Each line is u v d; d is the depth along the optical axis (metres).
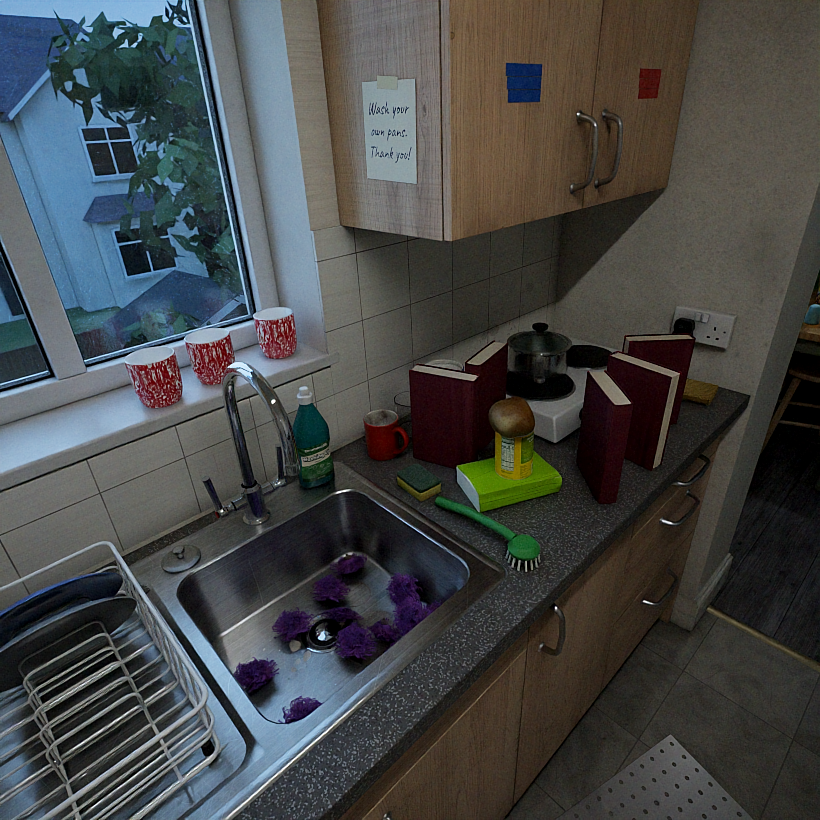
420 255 1.255
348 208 1.045
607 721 1.571
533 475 1.067
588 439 1.078
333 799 0.609
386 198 0.956
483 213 0.914
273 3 0.884
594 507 1.037
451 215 0.863
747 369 1.389
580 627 1.164
